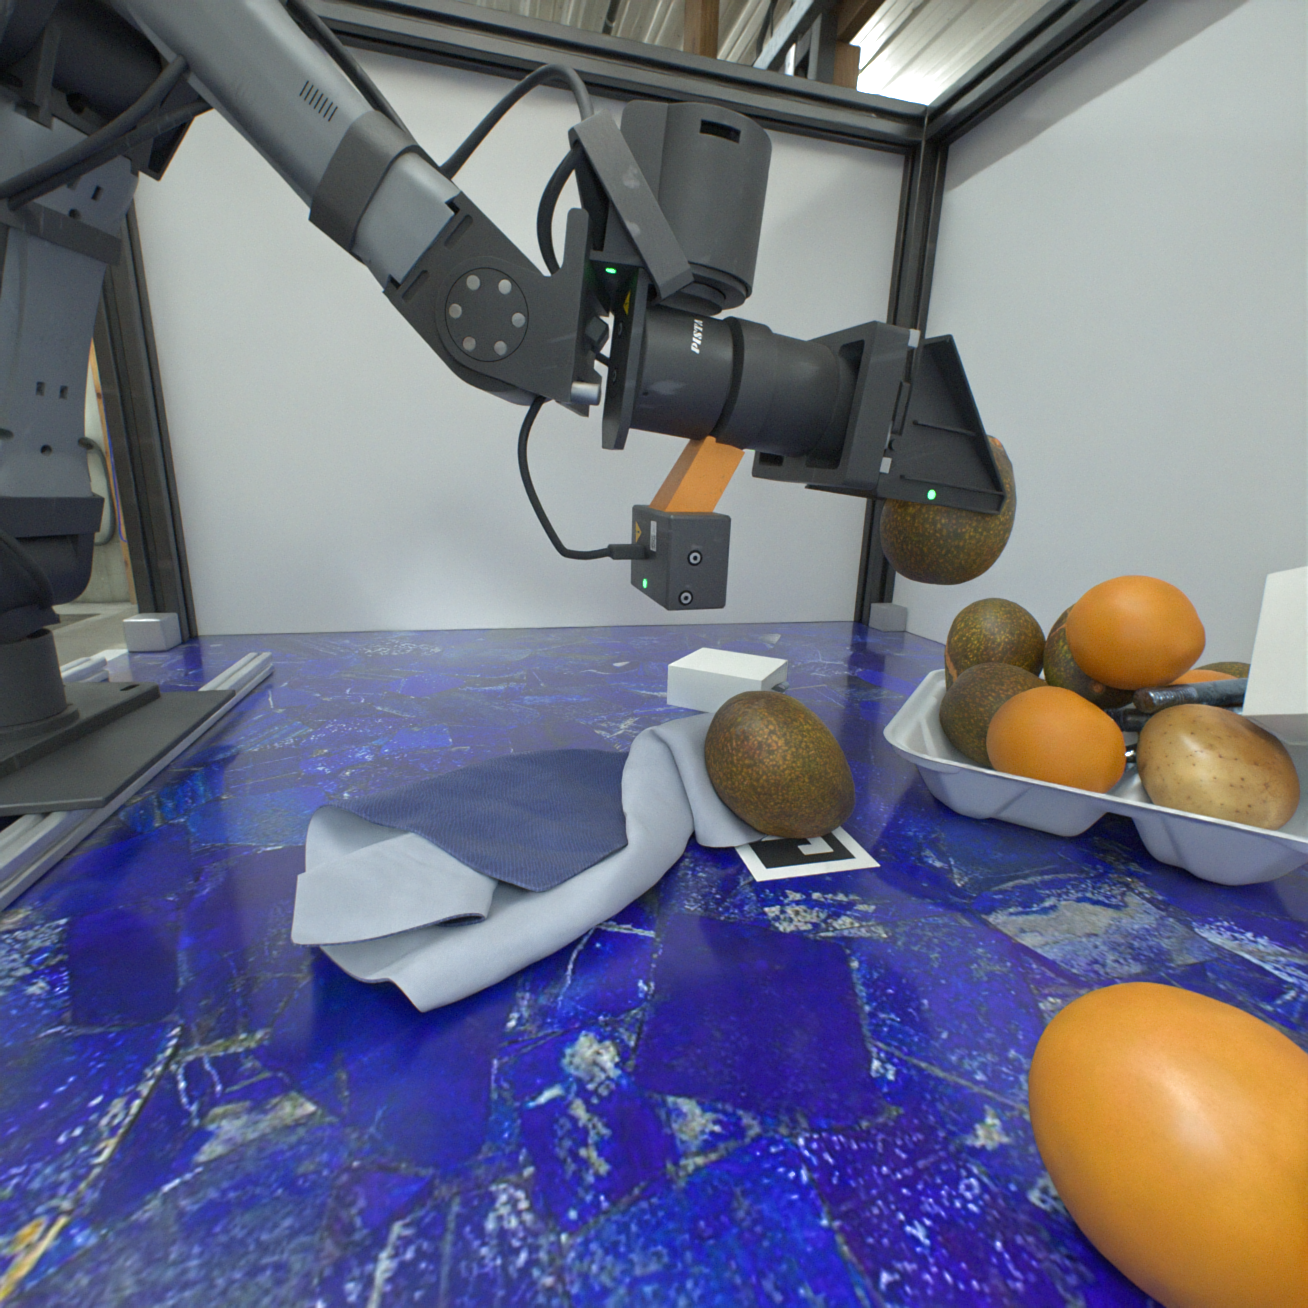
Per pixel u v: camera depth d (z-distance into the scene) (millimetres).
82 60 292
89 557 390
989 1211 178
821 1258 166
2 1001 237
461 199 278
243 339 719
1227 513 533
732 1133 197
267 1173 182
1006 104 742
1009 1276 164
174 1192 176
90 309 343
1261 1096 142
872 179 854
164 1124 194
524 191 755
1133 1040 158
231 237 695
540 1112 201
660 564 314
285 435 751
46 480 351
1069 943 287
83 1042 221
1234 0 521
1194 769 329
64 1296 154
